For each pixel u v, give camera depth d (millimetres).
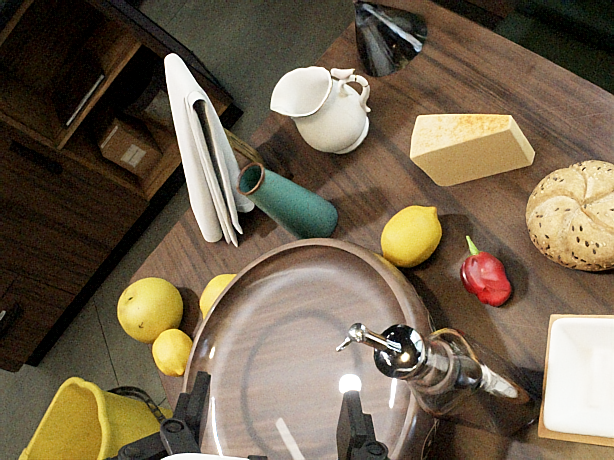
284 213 612
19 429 2347
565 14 857
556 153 527
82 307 2383
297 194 615
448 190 587
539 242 467
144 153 2167
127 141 2102
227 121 2196
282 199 601
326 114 634
